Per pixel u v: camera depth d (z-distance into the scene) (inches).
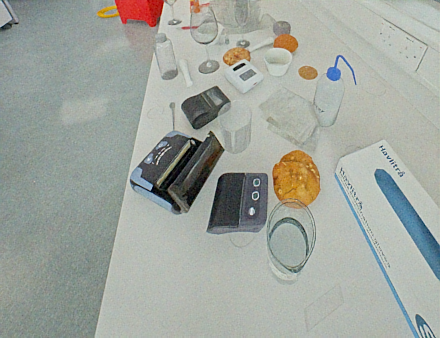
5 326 29.00
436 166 19.49
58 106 58.49
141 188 15.01
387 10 25.68
